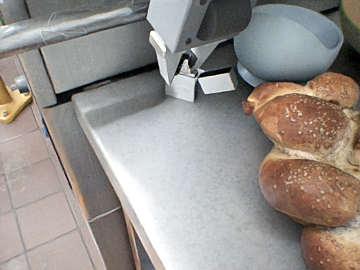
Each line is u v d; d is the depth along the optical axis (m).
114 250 0.694
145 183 0.295
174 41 0.272
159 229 0.264
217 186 0.293
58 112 0.394
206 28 0.264
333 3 0.530
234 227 0.266
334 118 0.252
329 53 0.338
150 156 0.317
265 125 0.277
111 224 0.620
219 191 0.290
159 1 0.269
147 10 0.313
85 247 1.188
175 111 0.363
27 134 1.581
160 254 0.250
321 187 0.214
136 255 0.635
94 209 0.561
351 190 0.211
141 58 0.405
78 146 0.446
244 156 0.318
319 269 0.215
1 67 1.973
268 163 0.267
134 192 0.289
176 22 0.260
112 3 0.299
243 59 0.373
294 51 0.329
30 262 1.144
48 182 1.386
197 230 0.264
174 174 0.302
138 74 0.412
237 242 0.257
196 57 0.343
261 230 0.264
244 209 0.277
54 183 1.383
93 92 0.385
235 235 0.261
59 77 0.364
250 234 0.262
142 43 0.391
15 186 1.370
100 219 0.590
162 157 0.317
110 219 0.607
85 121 0.354
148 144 0.328
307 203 0.217
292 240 0.258
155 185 0.294
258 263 0.245
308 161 0.234
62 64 0.356
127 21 0.311
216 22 0.253
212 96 0.381
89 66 0.375
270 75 0.360
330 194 0.210
